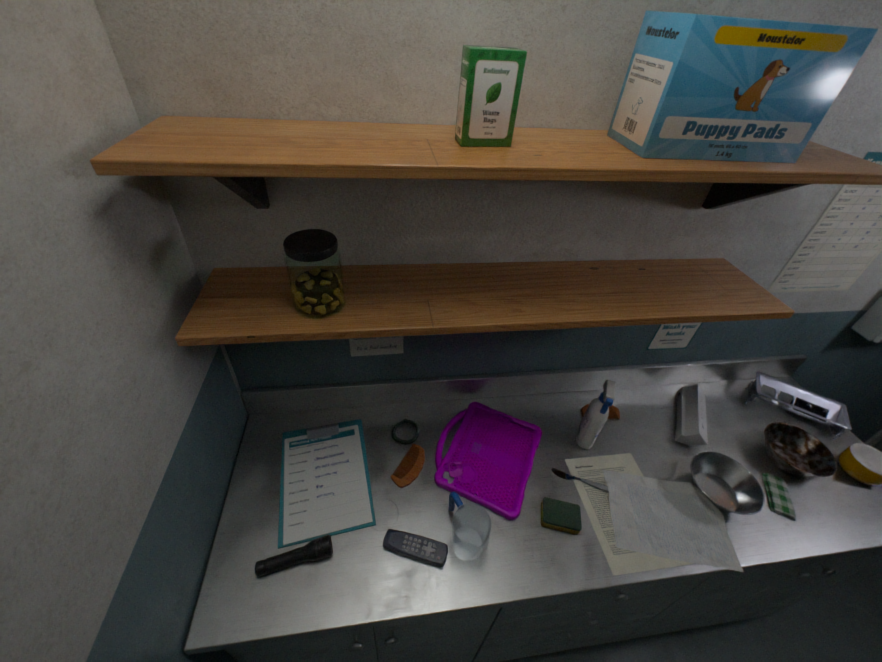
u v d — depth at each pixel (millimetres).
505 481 1080
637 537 993
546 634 1224
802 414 1307
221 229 848
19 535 445
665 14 617
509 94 629
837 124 890
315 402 1209
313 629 811
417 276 922
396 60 698
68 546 512
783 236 1075
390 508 1011
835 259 1156
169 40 639
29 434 462
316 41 666
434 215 895
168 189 782
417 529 976
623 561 948
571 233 976
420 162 590
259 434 1153
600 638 1385
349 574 892
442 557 911
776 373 1459
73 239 540
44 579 475
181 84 678
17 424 447
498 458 1129
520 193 890
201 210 817
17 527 443
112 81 633
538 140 727
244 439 1137
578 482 1098
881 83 845
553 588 895
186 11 619
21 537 447
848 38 595
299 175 566
